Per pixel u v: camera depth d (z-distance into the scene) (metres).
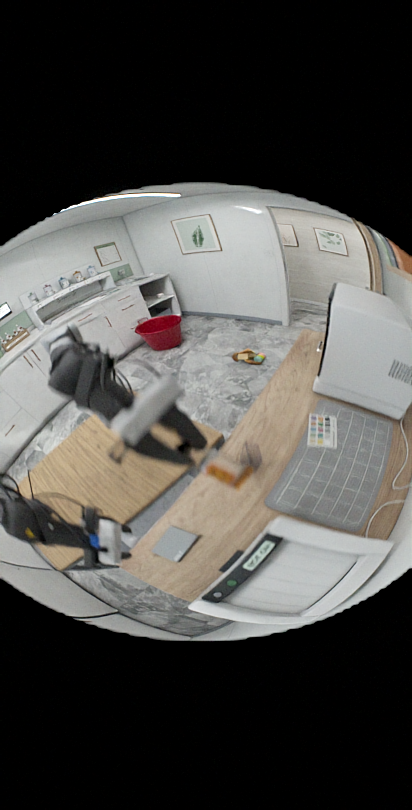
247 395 1.727
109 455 0.268
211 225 1.383
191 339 2.455
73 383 0.275
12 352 1.391
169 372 2.088
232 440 0.653
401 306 0.752
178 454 0.302
